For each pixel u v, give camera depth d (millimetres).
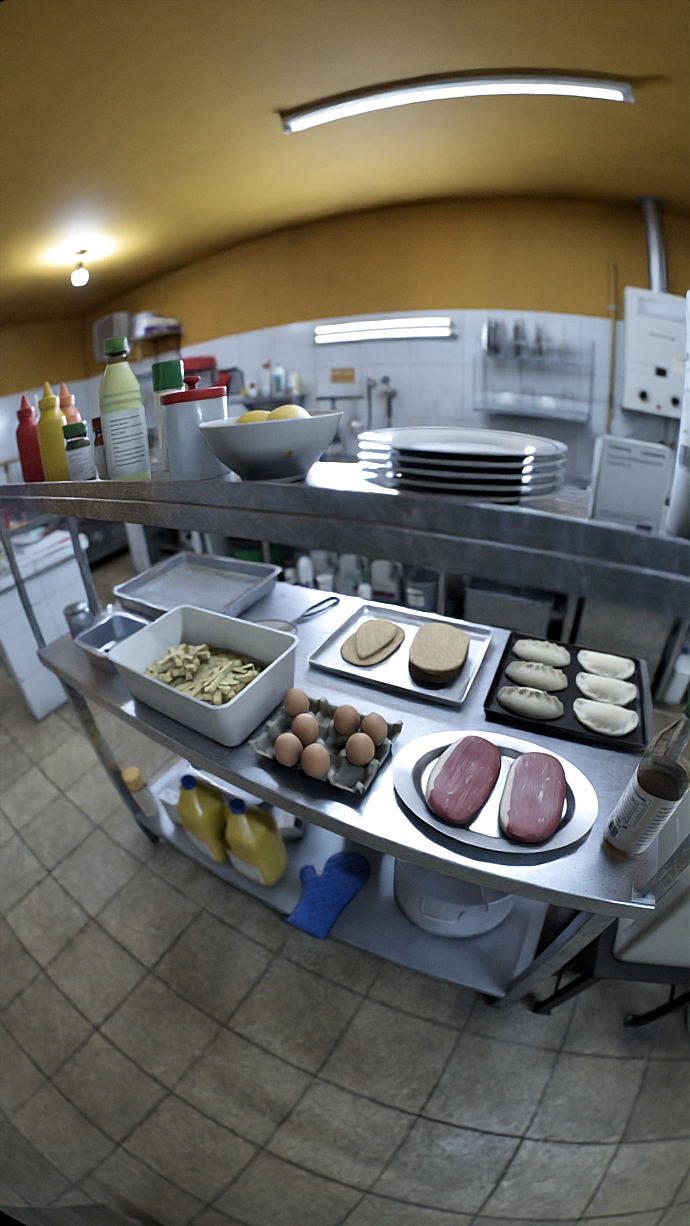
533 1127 467
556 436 2170
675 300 1370
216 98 670
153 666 838
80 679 847
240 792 1384
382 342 2342
